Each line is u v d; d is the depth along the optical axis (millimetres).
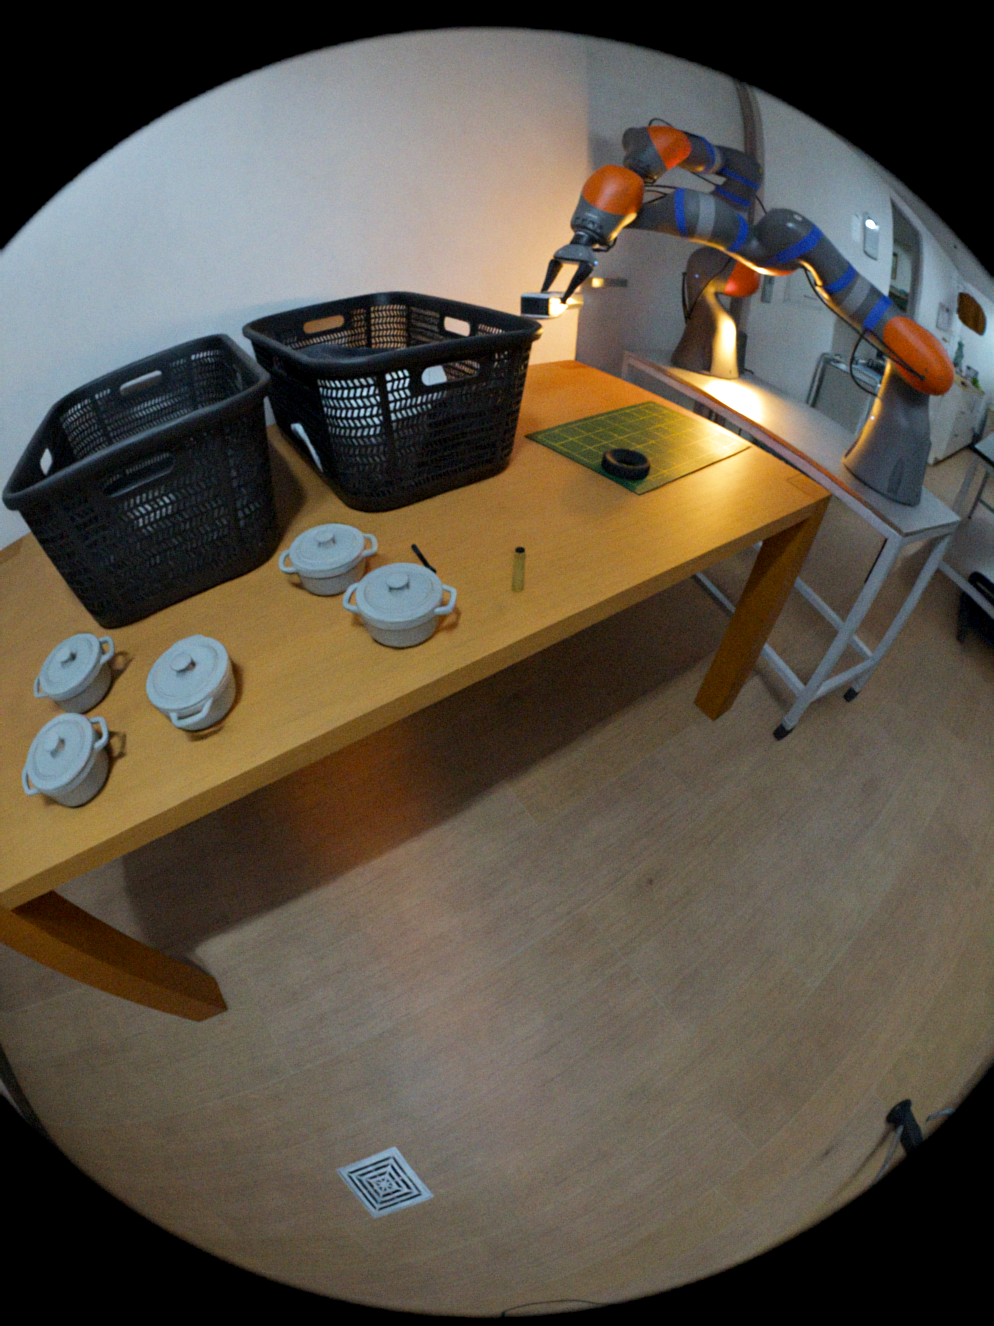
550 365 1386
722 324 1299
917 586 1155
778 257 763
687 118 941
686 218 748
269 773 532
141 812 467
